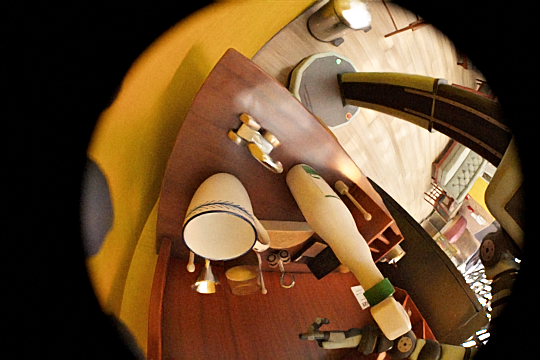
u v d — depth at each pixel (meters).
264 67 0.644
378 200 0.423
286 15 0.267
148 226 0.271
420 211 3.793
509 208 0.109
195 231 0.159
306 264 0.498
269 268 0.453
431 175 2.501
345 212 0.175
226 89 0.127
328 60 0.554
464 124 0.232
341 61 0.570
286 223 0.320
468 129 0.227
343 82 0.642
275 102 0.161
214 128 0.153
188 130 0.138
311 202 0.177
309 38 0.565
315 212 0.171
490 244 0.182
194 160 0.168
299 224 0.335
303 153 0.231
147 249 0.236
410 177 2.150
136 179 0.149
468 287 0.553
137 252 0.208
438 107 0.287
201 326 0.202
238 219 0.215
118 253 0.120
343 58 0.558
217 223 0.205
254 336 0.263
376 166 1.638
